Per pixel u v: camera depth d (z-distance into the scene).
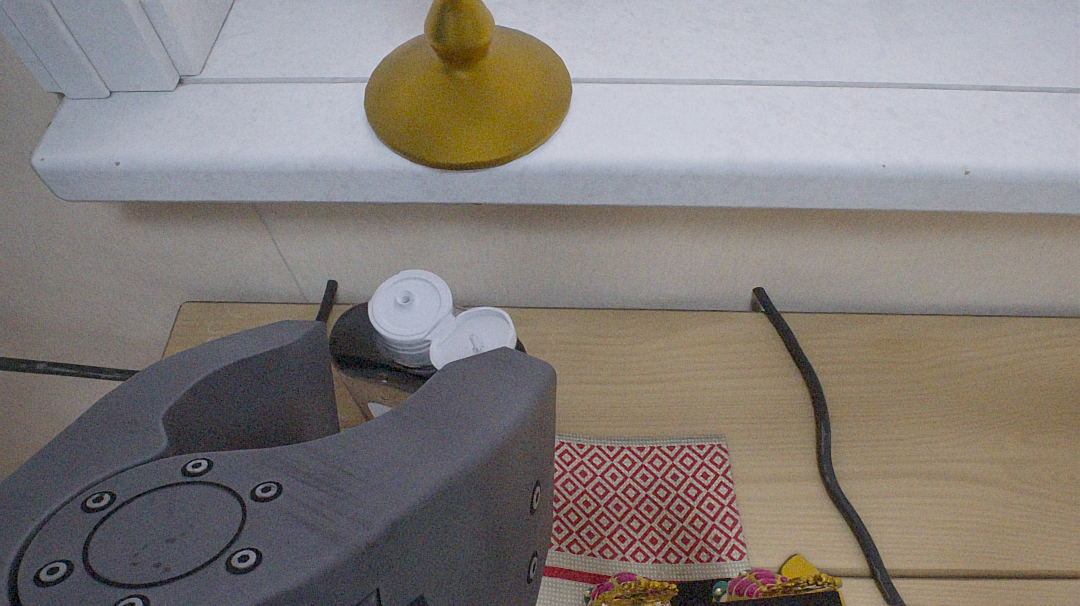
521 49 0.281
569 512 0.354
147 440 0.131
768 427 0.377
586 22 0.311
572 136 0.273
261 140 0.275
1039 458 0.364
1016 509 0.350
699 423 0.379
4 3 0.251
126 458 0.126
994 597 0.328
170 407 0.143
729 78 0.289
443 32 0.249
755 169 0.265
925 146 0.267
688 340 0.407
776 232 0.373
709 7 0.315
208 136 0.277
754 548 0.343
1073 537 0.341
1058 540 0.341
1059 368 0.392
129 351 0.517
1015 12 0.311
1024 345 0.400
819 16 0.311
